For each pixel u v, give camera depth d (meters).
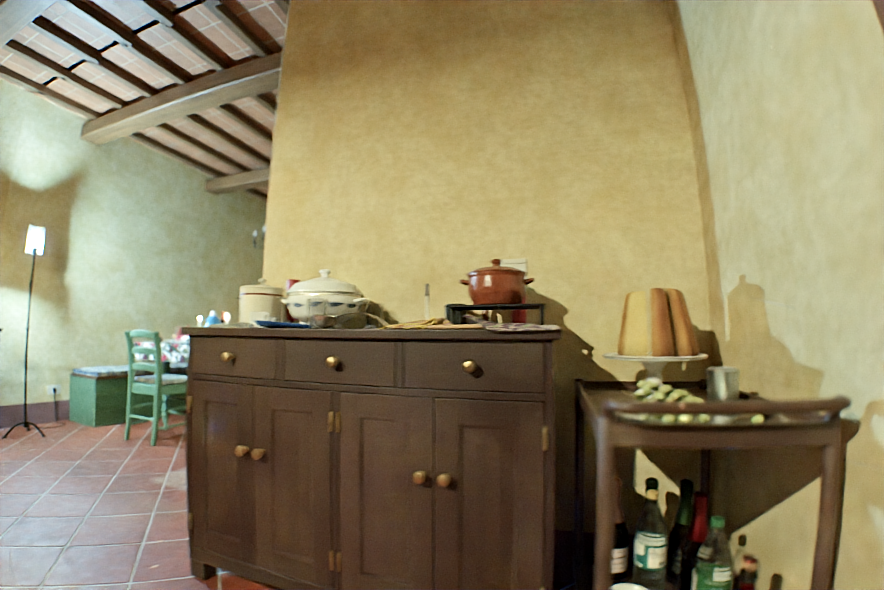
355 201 1.649
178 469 2.248
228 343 1.247
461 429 1.005
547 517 0.914
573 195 1.392
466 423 0.998
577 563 1.136
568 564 1.254
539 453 0.938
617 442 0.637
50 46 2.307
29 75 2.565
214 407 1.246
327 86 1.766
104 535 1.372
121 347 3.732
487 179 1.492
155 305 4.154
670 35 1.343
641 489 1.219
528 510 0.928
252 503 1.159
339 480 1.081
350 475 1.073
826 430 0.539
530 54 1.496
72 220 3.261
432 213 1.542
